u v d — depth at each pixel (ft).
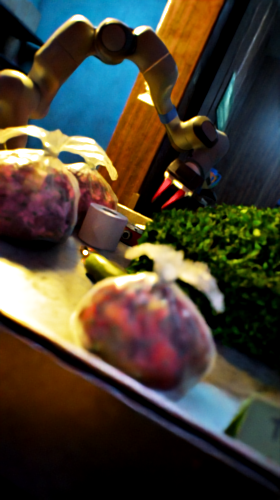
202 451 1.005
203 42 4.620
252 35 7.485
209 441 1.039
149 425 1.036
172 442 1.024
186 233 2.521
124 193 5.044
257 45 8.837
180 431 1.020
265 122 11.806
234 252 2.407
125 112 4.942
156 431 1.033
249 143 11.980
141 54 3.485
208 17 4.579
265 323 2.143
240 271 2.215
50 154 2.475
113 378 1.072
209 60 5.115
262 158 11.924
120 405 1.053
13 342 1.121
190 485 1.022
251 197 12.113
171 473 1.033
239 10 5.020
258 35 8.238
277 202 11.316
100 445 1.080
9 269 1.901
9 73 3.222
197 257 2.295
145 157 4.929
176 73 3.634
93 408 1.075
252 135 11.936
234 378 1.830
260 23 7.714
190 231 2.440
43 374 1.106
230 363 1.982
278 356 2.139
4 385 1.143
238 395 1.681
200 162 3.841
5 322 1.168
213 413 1.453
